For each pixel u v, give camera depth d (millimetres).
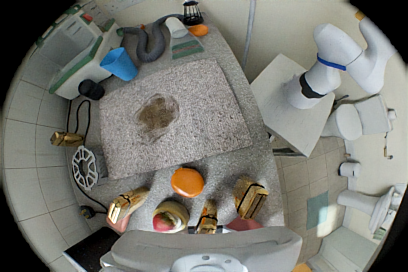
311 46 520
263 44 570
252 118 265
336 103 1047
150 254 76
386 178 473
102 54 191
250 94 268
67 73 147
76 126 273
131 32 245
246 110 266
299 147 451
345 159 1141
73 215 213
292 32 418
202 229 149
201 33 269
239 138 254
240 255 79
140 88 263
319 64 229
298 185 1141
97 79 245
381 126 473
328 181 1134
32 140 119
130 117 260
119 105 262
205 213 186
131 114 260
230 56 275
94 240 170
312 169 1147
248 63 793
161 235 120
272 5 228
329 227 1090
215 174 260
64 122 269
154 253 79
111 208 155
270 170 259
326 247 908
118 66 198
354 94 787
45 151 175
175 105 259
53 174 194
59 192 197
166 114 258
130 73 248
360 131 703
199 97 259
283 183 1146
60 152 243
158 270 59
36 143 137
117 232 254
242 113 266
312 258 1017
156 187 261
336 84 239
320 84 278
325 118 456
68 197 228
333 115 787
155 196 260
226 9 287
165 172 262
